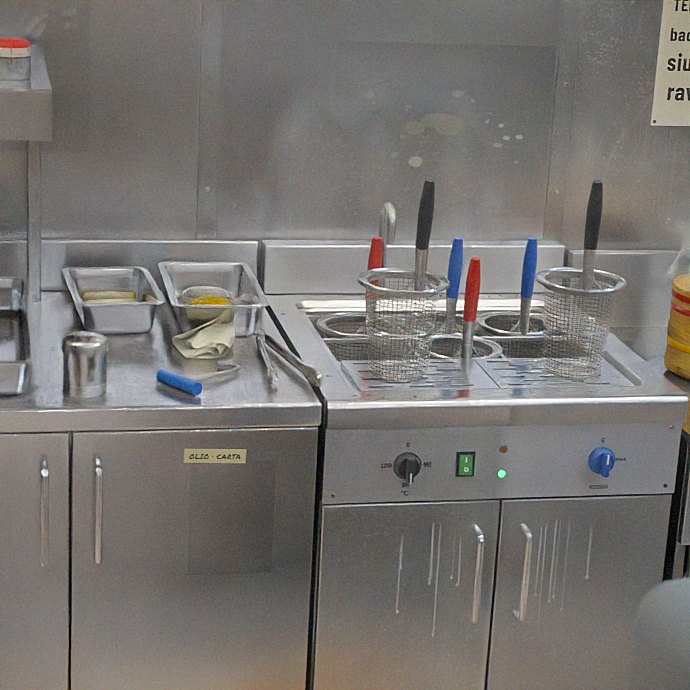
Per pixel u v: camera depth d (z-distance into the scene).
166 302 3.256
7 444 2.653
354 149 3.360
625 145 3.474
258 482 2.758
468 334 3.011
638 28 3.407
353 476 2.788
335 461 2.773
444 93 3.364
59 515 2.705
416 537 2.847
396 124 3.362
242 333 3.053
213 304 3.138
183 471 2.726
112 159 3.267
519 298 3.419
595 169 3.476
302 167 3.349
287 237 3.384
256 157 3.324
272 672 2.866
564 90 3.410
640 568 2.953
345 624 2.867
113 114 3.242
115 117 3.245
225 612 2.815
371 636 2.884
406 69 3.334
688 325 3.162
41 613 2.748
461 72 3.358
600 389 2.870
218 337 2.966
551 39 3.376
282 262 3.335
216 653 2.834
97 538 2.685
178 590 2.786
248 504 2.766
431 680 2.933
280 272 3.340
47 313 3.142
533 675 2.973
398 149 3.378
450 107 3.375
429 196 2.729
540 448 2.843
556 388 2.863
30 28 3.164
